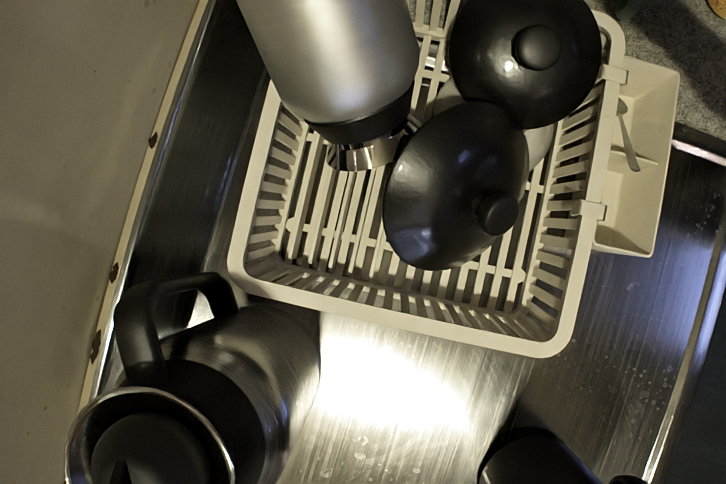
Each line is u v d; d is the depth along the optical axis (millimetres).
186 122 381
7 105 207
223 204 515
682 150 510
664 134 435
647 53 508
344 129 373
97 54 262
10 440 272
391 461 508
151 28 307
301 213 469
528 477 414
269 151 423
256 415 302
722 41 507
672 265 508
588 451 505
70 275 301
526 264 510
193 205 451
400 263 512
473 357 509
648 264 508
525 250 511
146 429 245
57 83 237
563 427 506
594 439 505
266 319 445
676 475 1382
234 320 403
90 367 352
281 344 402
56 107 243
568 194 511
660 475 499
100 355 355
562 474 400
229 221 515
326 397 510
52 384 308
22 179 233
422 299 487
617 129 503
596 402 506
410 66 354
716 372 1386
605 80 417
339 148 404
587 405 506
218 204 511
